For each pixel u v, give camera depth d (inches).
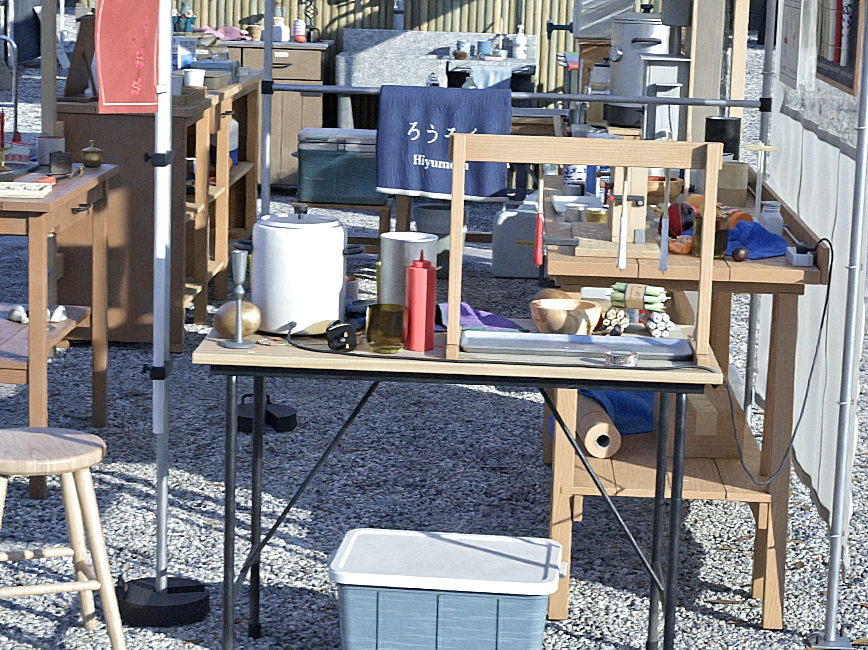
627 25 286.05
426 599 163.97
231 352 157.30
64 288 295.71
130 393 269.98
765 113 245.19
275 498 223.45
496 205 470.21
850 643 181.86
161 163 174.55
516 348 159.43
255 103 370.76
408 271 159.32
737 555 207.61
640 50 285.81
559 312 165.10
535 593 162.36
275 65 465.53
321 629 181.79
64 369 283.49
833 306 199.48
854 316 177.13
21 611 183.64
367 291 353.55
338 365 156.35
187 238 321.88
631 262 180.78
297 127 467.73
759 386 249.25
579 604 190.89
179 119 290.90
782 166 237.41
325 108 475.23
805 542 213.21
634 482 186.83
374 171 367.89
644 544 211.17
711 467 193.05
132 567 197.83
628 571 201.58
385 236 164.42
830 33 191.60
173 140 291.44
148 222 293.59
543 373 155.83
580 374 155.73
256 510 176.91
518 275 370.14
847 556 184.50
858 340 179.09
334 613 187.05
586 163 156.38
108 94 162.25
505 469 238.95
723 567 203.58
